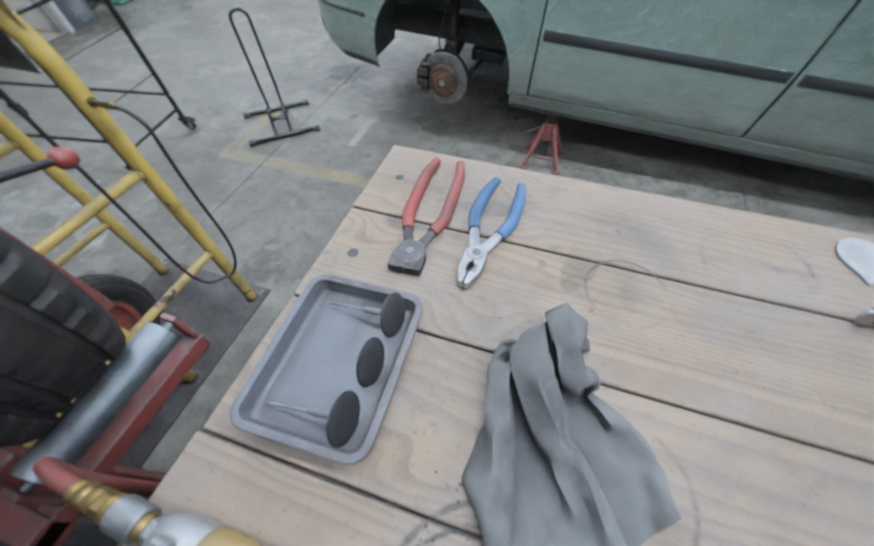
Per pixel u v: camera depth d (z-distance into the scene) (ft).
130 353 1.513
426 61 5.567
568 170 6.212
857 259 1.278
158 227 5.463
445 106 7.502
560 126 7.026
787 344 1.099
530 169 6.236
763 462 0.906
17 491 1.261
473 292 1.221
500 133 6.897
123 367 1.483
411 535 0.823
